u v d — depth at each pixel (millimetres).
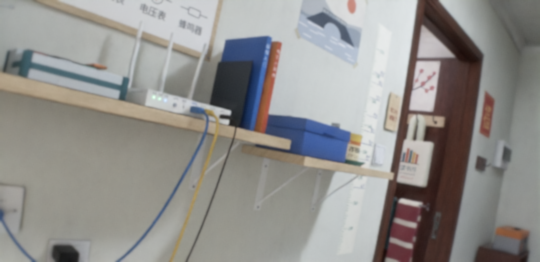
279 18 1116
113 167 811
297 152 942
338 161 1055
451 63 2637
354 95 1428
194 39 914
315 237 1347
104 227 807
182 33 889
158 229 903
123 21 785
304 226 1296
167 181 909
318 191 1331
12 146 663
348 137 1077
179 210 941
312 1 1209
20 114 668
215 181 1012
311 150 966
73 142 745
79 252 762
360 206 1538
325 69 1290
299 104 1215
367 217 1591
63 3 695
